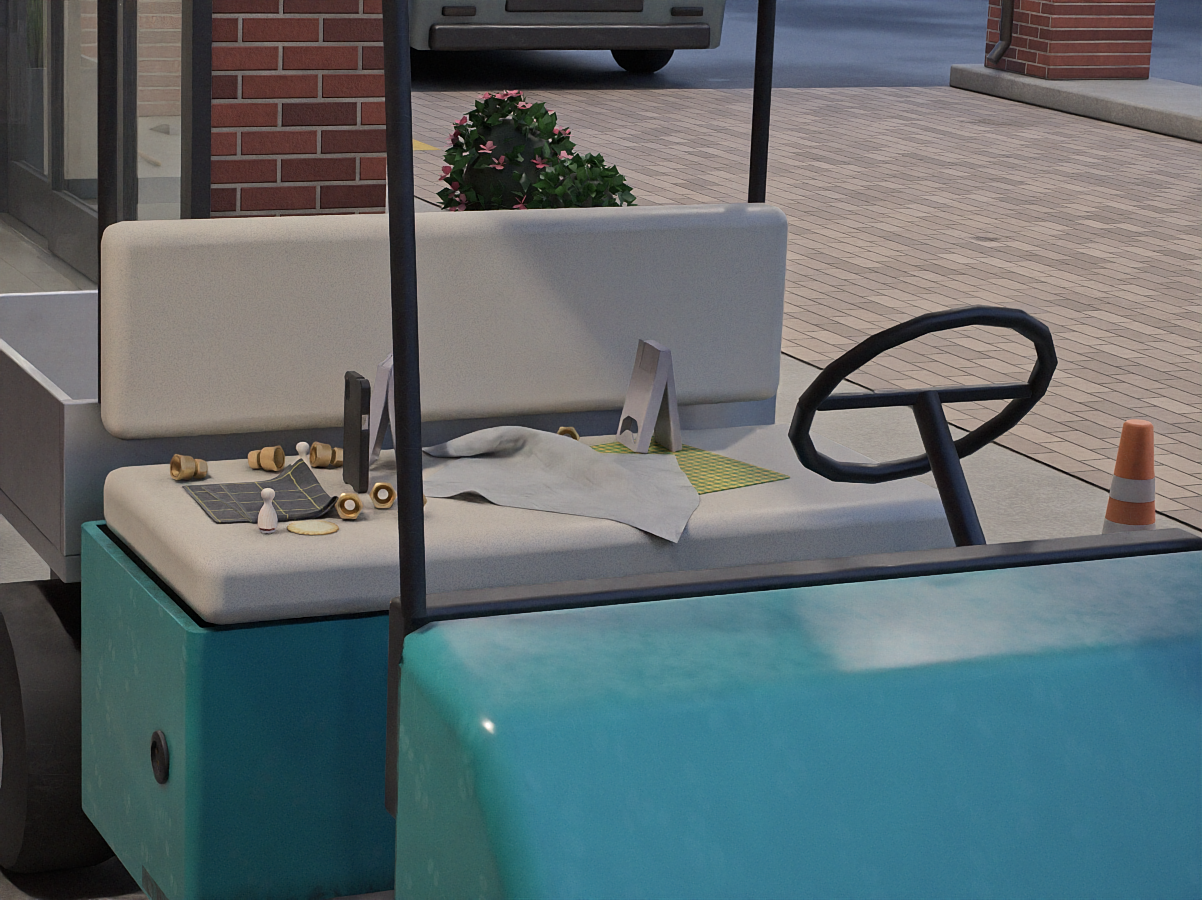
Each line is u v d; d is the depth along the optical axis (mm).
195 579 3470
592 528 3662
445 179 6874
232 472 3846
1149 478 5752
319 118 6943
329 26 6900
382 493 3769
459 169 6967
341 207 7020
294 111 6912
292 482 3775
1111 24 15529
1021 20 15645
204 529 3561
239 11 6798
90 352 4765
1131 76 15661
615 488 3807
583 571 3656
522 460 3950
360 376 3750
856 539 3818
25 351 4718
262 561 3474
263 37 6837
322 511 3634
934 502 3870
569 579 3651
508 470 3904
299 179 6958
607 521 3682
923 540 3864
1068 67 15478
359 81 6964
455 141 6880
